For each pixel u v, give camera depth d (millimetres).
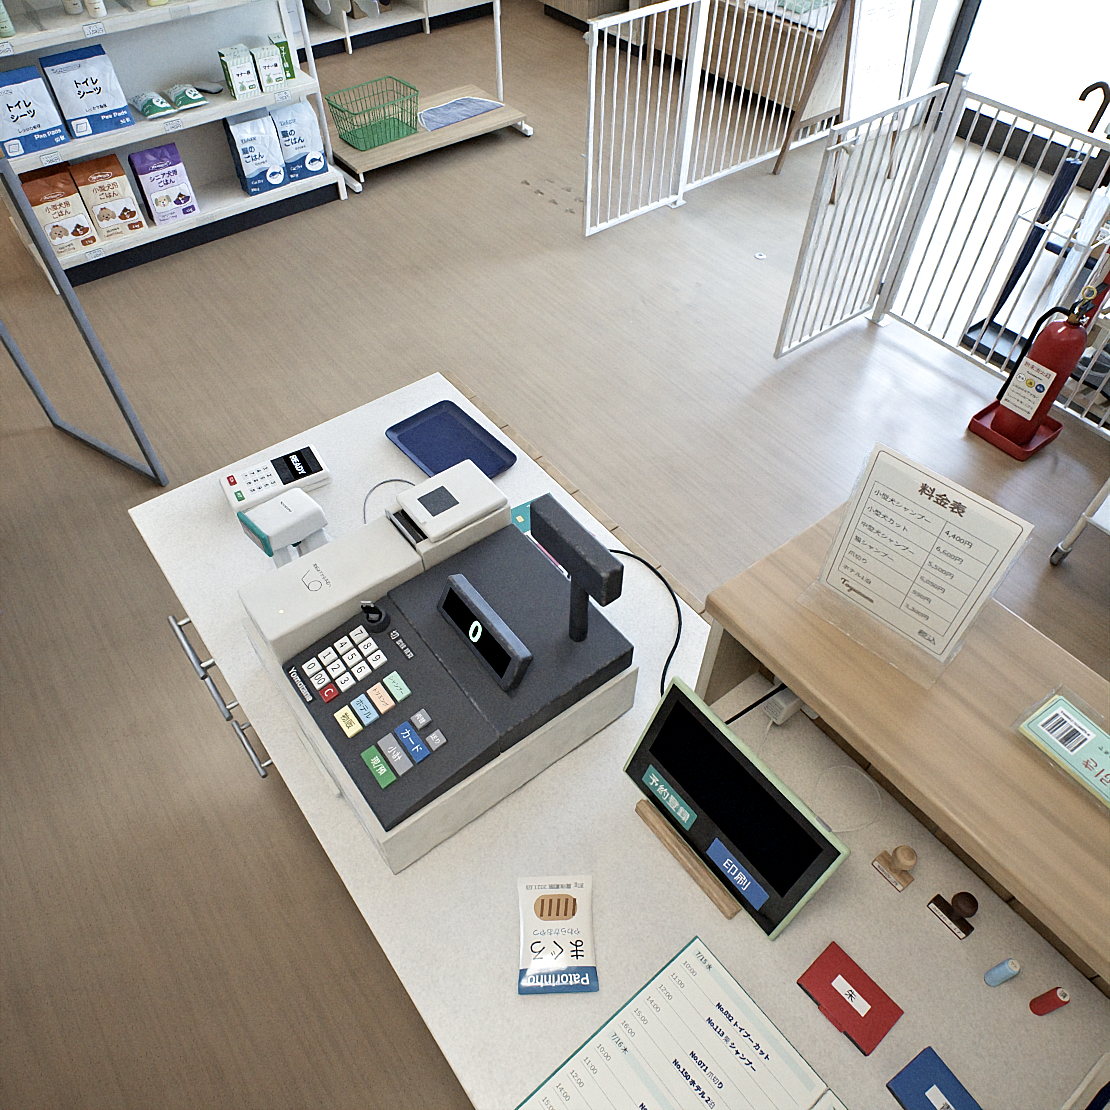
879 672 847
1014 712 817
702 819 930
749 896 898
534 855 966
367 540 1055
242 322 2939
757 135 3905
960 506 731
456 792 907
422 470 1356
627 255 3225
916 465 740
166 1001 1548
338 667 975
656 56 4422
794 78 3789
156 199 3069
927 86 3840
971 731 804
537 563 1058
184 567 1244
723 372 2757
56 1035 1512
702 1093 809
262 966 1587
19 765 1853
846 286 3086
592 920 920
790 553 949
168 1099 1449
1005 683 839
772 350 2834
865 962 892
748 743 1058
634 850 970
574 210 3450
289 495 1135
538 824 990
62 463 2477
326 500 1333
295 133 3240
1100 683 839
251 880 1691
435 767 894
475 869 956
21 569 2215
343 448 1412
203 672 1237
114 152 3079
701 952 892
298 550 1213
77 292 3060
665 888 942
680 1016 852
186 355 2816
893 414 2620
